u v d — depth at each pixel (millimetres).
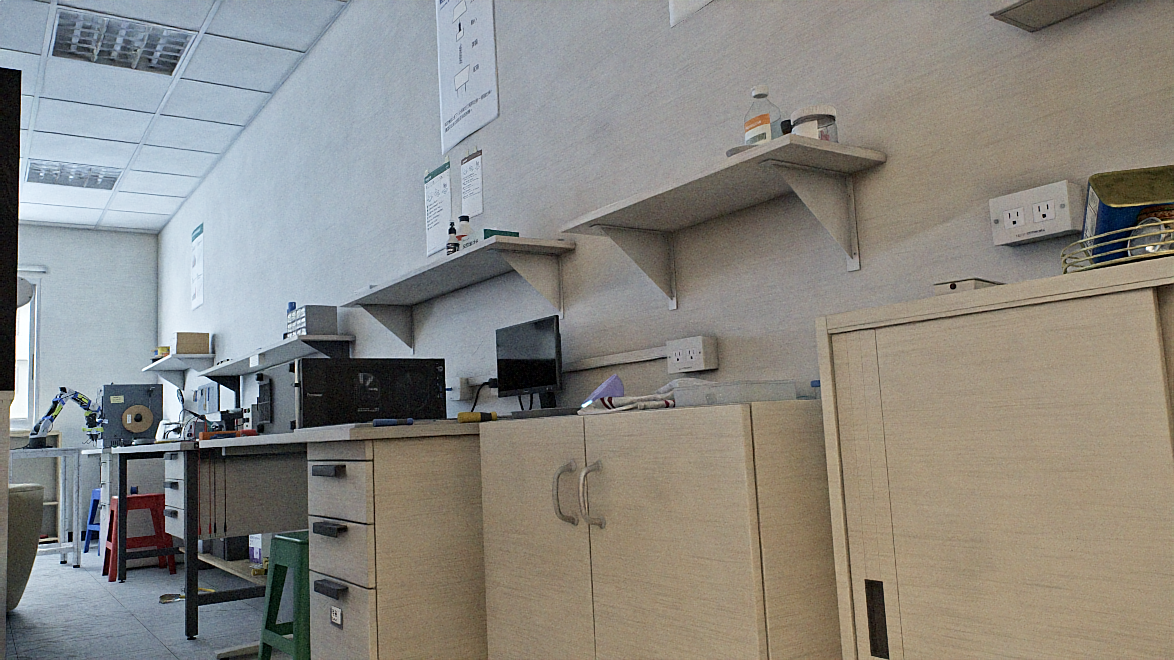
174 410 7213
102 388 6515
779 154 1523
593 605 1557
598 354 2332
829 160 1574
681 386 1596
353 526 1942
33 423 7432
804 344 1754
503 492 1823
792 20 1798
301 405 2446
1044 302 965
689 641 1344
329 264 4123
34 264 7479
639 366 2187
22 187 6440
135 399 6582
